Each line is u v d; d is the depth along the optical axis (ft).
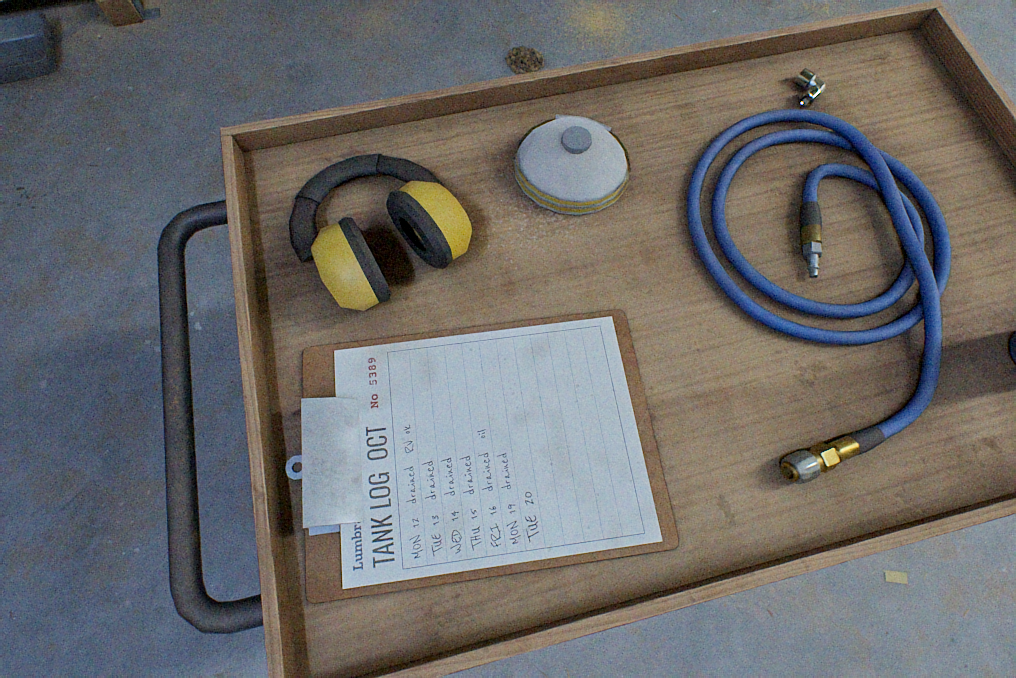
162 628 3.707
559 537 1.545
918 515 1.597
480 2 5.784
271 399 1.690
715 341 1.778
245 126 1.929
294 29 5.614
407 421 1.654
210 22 5.631
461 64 5.483
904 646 3.733
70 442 4.130
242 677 3.614
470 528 1.550
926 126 2.097
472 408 1.670
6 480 4.027
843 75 2.180
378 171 1.926
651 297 1.829
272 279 1.832
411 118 2.052
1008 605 3.831
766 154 2.040
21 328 4.441
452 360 1.723
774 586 3.852
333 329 1.773
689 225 1.899
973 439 1.678
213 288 4.590
